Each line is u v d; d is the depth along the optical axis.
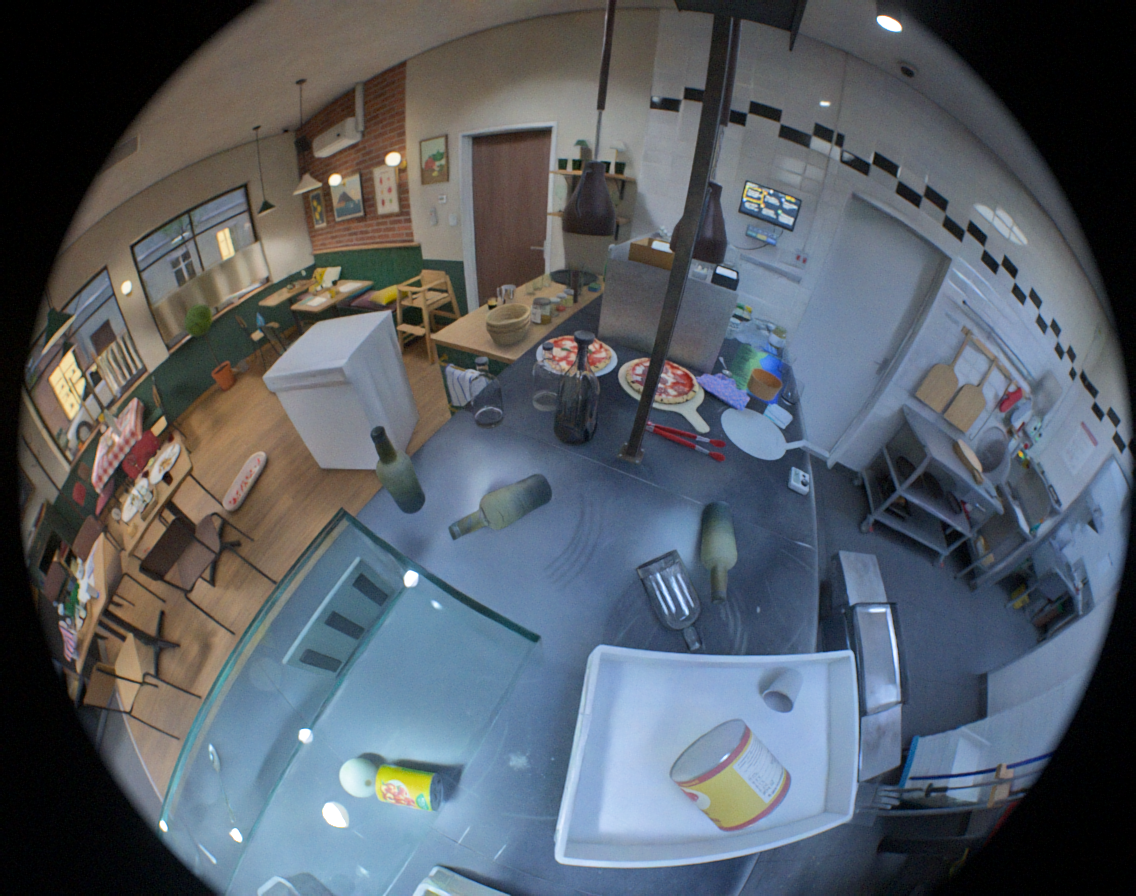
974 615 1.223
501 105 1.374
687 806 0.349
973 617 1.214
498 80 1.209
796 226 1.337
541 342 1.332
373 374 1.568
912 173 0.640
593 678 0.461
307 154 1.896
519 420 0.990
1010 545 1.024
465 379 1.353
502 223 2.225
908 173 0.660
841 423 2.110
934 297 1.049
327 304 2.146
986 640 1.013
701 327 1.154
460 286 2.723
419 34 0.706
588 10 0.651
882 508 1.678
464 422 0.968
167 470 0.827
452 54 1.025
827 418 2.156
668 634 0.599
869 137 0.664
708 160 0.358
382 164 1.916
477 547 0.702
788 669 0.496
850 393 1.920
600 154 1.512
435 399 2.458
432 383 2.600
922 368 1.373
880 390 1.707
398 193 2.135
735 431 1.044
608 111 1.262
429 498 0.775
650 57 0.877
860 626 1.112
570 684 0.525
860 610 1.167
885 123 0.522
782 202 1.251
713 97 0.268
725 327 1.108
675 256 0.510
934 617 1.320
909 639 1.256
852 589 1.257
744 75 0.769
